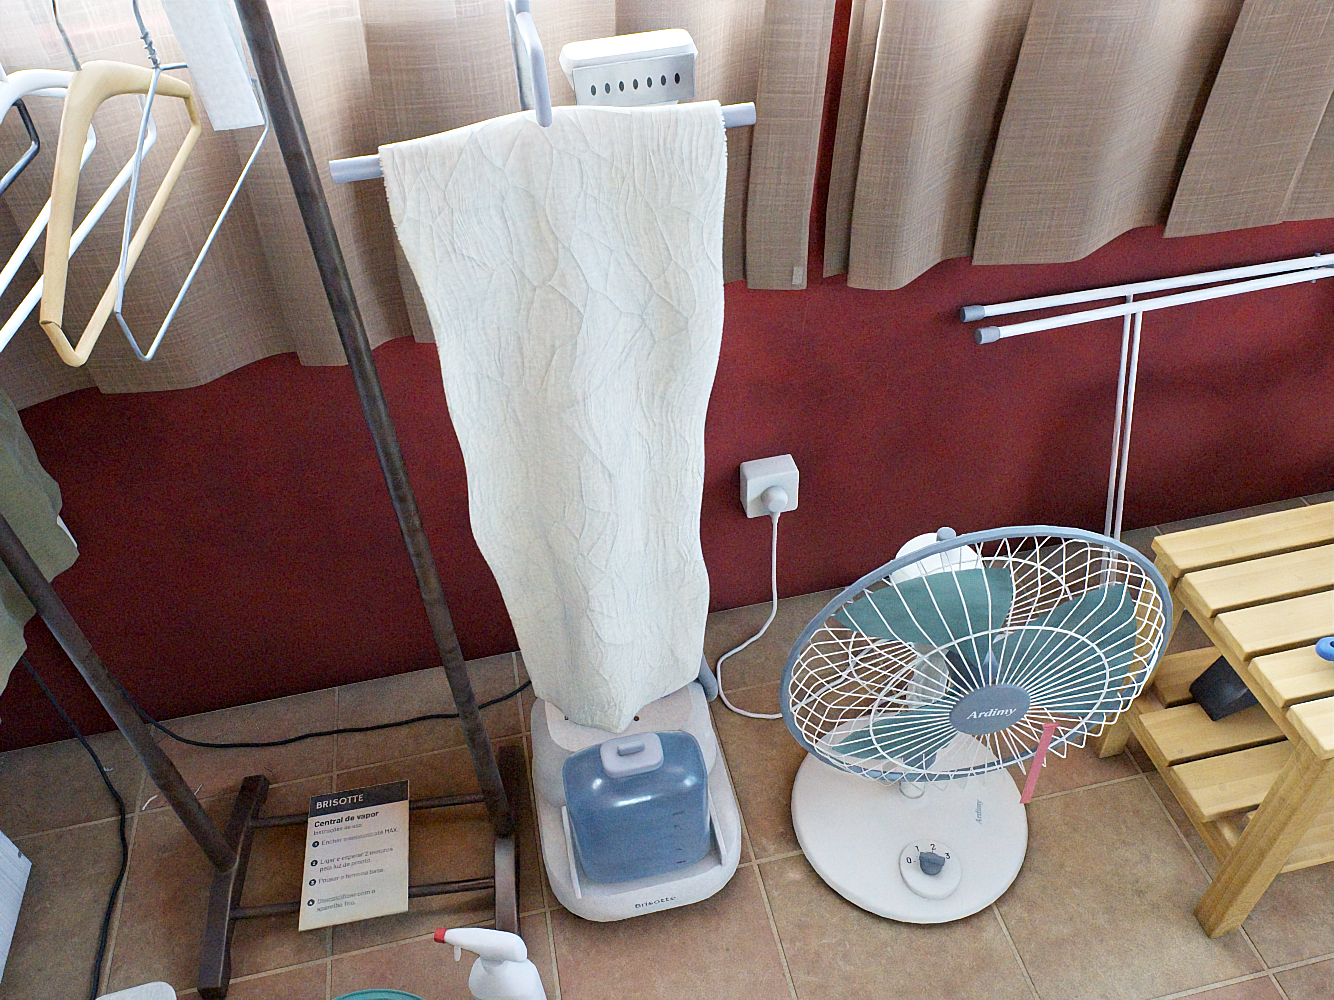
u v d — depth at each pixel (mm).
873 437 1658
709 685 1502
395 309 1281
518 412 930
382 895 1445
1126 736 1571
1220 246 1547
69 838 1596
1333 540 1307
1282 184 1373
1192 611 1308
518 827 1533
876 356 1550
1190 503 1938
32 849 1586
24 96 1004
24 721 1685
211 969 1399
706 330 906
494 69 1066
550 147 768
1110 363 1658
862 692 1716
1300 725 1115
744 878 1489
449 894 1496
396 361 1385
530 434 947
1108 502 1684
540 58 737
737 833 1441
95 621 1576
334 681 1775
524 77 879
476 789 1621
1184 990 1345
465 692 1265
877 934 1419
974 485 1782
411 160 757
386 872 1470
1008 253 1367
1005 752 1618
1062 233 1349
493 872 1517
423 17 1027
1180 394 1739
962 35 1173
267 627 1658
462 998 1387
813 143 1203
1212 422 1801
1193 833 1502
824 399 1584
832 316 1484
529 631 1148
